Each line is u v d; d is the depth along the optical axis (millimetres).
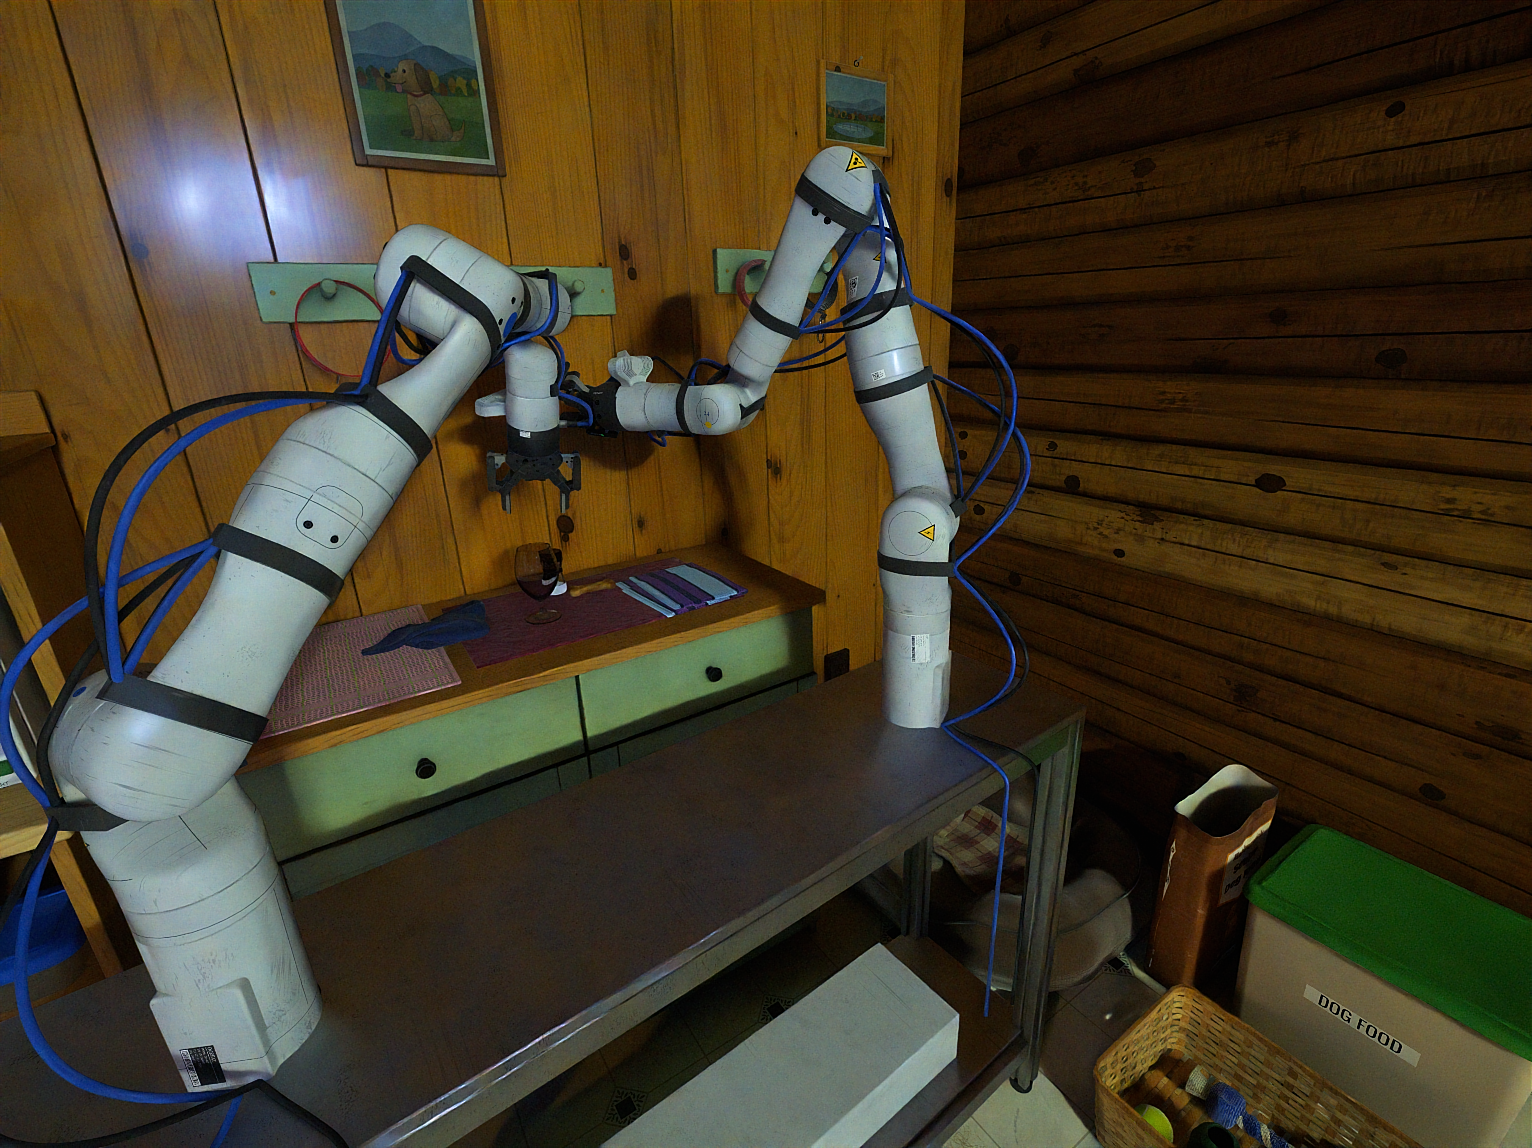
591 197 1337
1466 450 1131
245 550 481
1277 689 1445
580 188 1322
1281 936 1204
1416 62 1086
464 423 1314
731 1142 978
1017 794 1849
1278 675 1447
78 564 989
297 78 1059
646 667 1159
